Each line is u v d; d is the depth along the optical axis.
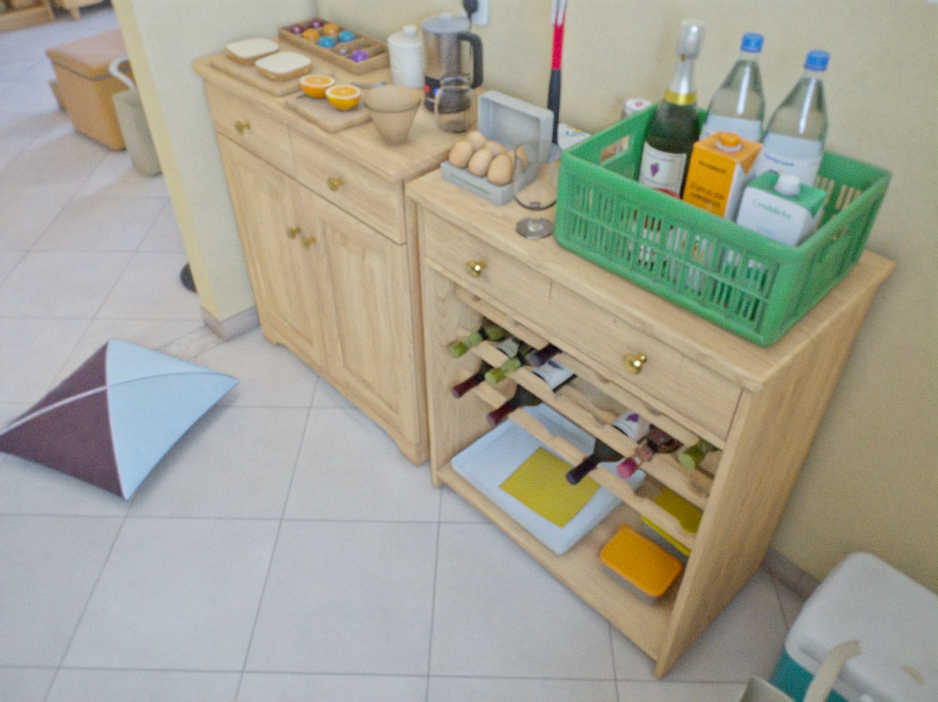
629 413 1.678
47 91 4.032
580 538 1.833
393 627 1.756
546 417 2.138
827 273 1.154
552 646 1.721
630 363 1.210
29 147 3.552
